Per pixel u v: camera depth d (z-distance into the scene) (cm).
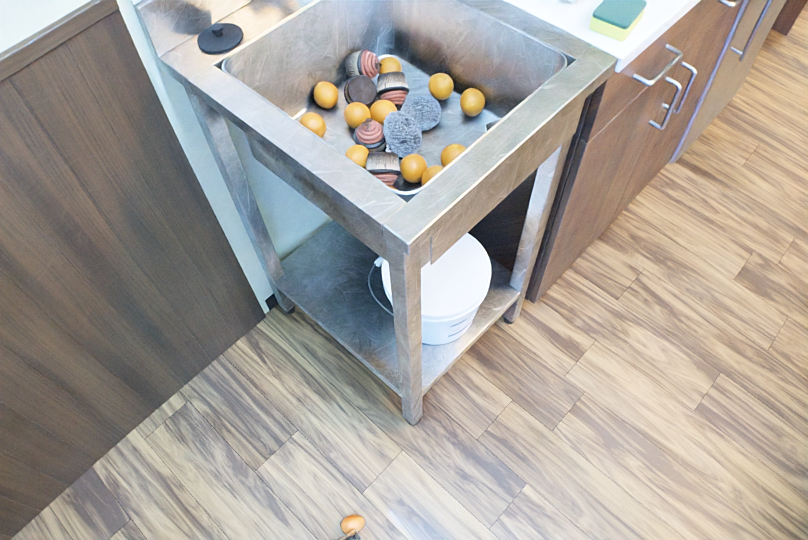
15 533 142.6
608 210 162.1
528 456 150.7
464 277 131.5
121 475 151.3
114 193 107.4
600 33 95.2
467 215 87.6
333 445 153.8
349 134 113.2
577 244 158.5
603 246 182.6
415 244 76.9
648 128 139.7
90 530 144.1
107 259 115.6
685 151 201.5
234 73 98.4
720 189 192.7
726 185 193.5
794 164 197.9
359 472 150.0
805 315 168.1
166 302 136.8
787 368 160.0
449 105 116.3
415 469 150.0
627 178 155.6
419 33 113.9
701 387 158.4
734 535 138.5
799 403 154.6
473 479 148.3
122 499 148.1
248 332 171.4
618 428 153.6
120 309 126.7
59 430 134.1
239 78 100.0
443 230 84.2
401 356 118.4
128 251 118.7
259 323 172.8
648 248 181.7
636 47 93.8
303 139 85.3
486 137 84.2
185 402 161.1
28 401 120.9
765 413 153.8
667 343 165.3
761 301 171.0
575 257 167.3
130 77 95.4
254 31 98.5
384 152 101.5
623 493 145.2
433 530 142.5
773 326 166.7
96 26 85.2
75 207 102.6
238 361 166.8
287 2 102.4
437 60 115.6
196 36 98.6
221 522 144.8
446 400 159.0
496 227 150.9
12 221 94.1
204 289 144.3
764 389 157.2
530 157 92.7
